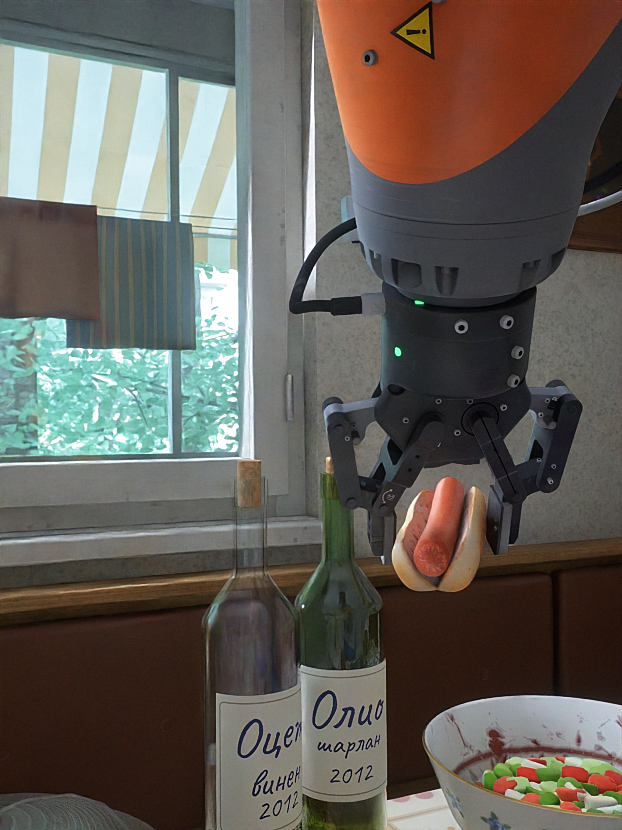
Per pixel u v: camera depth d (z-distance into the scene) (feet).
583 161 1.078
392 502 1.433
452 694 3.950
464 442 1.388
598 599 4.335
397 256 1.133
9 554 3.253
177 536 3.533
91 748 3.250
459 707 2.339
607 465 4.712
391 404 1.335
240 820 1.817
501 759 2.335
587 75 0.973
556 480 1.446
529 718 2.397
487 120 0.970
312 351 4.014
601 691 4.331
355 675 2.009
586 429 4.654
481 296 1.140
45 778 3.178
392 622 3.821
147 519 3.760
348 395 4.034
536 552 4.143
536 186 1.040
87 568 3.503
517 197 1.041
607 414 4.720
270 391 3.951
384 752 2.075
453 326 1.184
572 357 4.621
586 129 1.035
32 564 3.293
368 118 1.043
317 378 3.966
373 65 0.989
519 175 1.022
